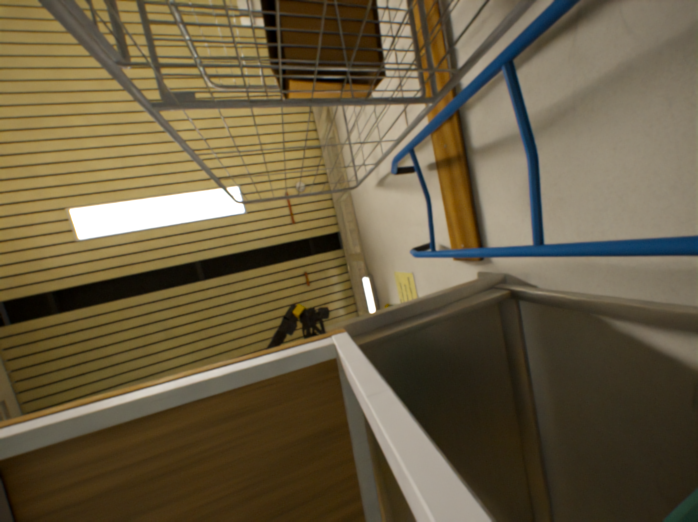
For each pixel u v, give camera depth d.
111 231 1.836
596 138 0.403
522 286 0.562
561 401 0.573
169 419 0.271
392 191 1.136
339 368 0.311
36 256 1.714
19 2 1.653
